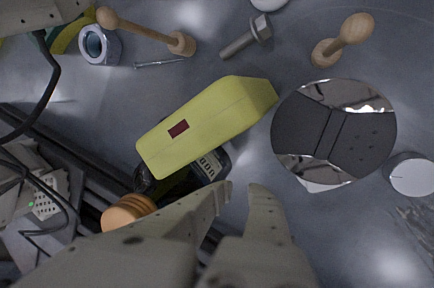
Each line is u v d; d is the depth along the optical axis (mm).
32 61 300
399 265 215
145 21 231
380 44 172
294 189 228
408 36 166
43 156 275
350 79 88
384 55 173
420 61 168
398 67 173
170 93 245
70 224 297
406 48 168
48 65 293
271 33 178
